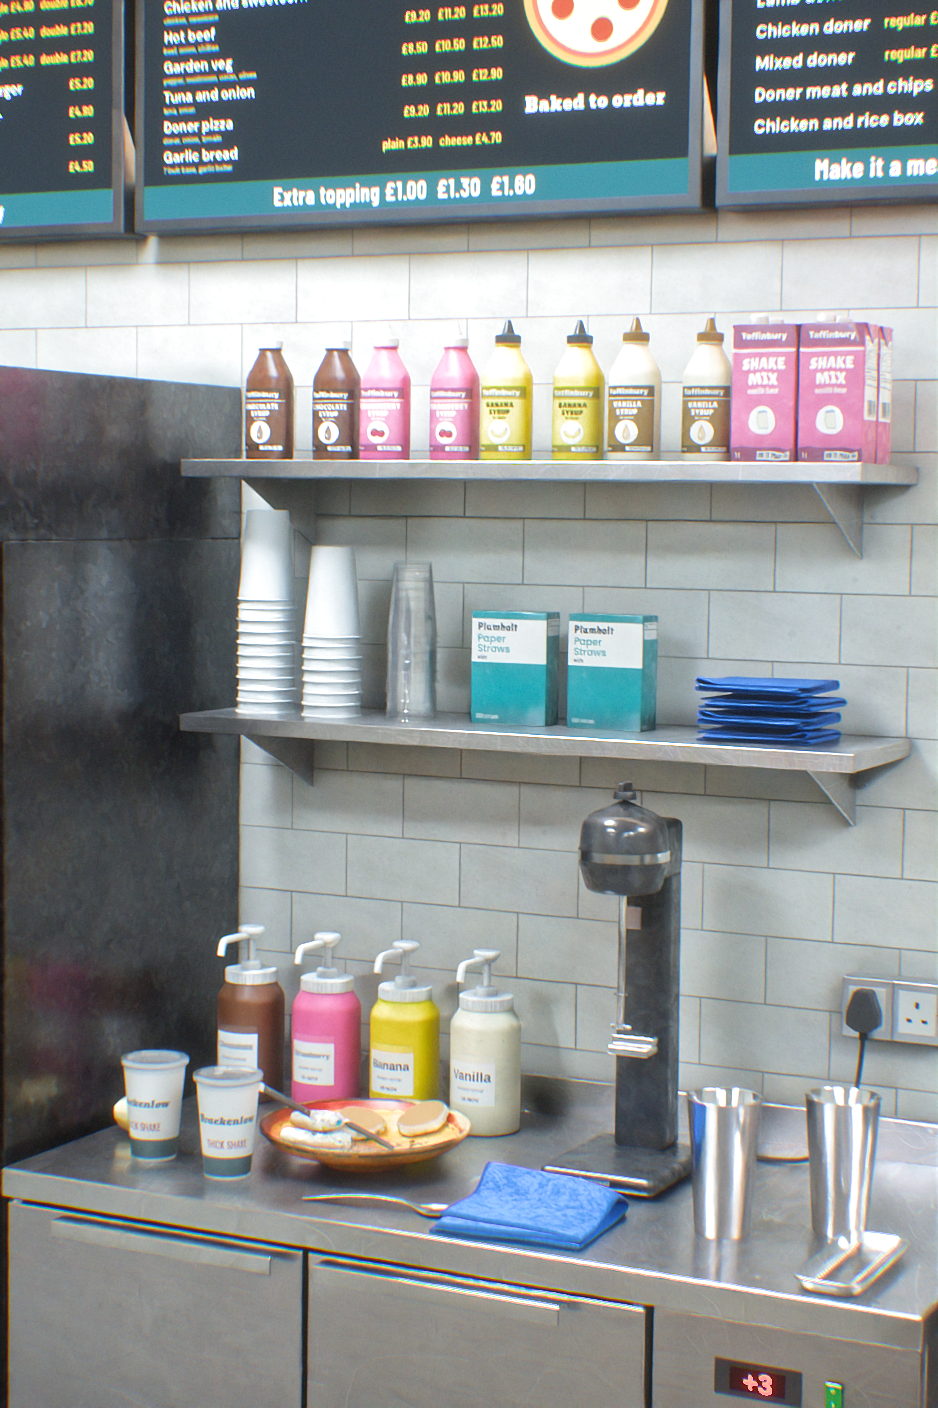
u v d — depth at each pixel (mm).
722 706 3379
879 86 3348
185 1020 3850
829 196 3391
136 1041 3731
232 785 3942
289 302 3868
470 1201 3193
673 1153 3401
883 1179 3395
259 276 3890
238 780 3957
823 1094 3181
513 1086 3607
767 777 3563
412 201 3676
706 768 3604
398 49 3671
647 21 3492
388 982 3711
